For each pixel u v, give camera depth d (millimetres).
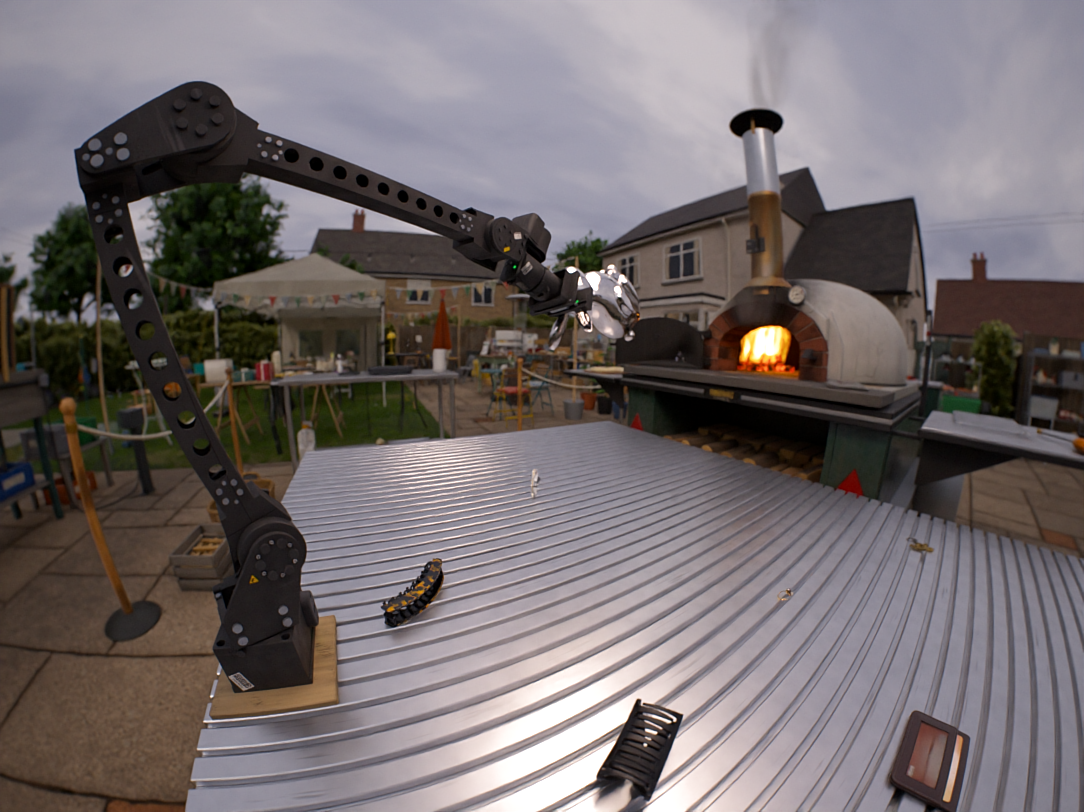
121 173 122
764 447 1633
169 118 135
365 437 3910
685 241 10275
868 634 304
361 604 408
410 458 1046
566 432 1439
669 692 288
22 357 3121
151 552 1176
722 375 1428
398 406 6027
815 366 1278
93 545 1016
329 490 760
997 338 2948
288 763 168
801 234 8500
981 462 619
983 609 259
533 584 486
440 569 466
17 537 705
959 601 294
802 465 1437
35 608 471
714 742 229
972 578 337
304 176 259
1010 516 1400
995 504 1623
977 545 400
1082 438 348
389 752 208
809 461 1384
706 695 277
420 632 370
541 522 685
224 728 174
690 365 1824
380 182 326
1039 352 2300
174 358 192
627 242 12313
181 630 818
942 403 3208
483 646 361
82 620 594
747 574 482
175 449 2713
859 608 366
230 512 235
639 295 12477
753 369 1923
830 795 138
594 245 16372
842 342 1242
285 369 5516
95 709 345
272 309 7586
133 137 118
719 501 765
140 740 362
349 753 197
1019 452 484
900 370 1230
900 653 257
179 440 199
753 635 353
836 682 252
